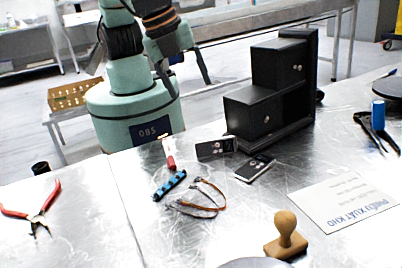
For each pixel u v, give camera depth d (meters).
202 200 0.571
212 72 4.160
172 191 0.607
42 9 5.351
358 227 0.467
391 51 3.892
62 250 0.408
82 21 4.822
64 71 5.448
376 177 0.561
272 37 5.552
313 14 2.820
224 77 3.897
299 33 0.705
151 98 0.982
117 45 0.948
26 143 2.945
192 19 2.432
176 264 0.452
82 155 2.575
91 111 1.036
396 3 4.200
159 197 0.596
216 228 0.504
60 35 5.619
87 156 2.547
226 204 0.548
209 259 0.452
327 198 0.528
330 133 0.719
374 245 0.435
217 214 0.533
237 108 0.686
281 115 0.726
